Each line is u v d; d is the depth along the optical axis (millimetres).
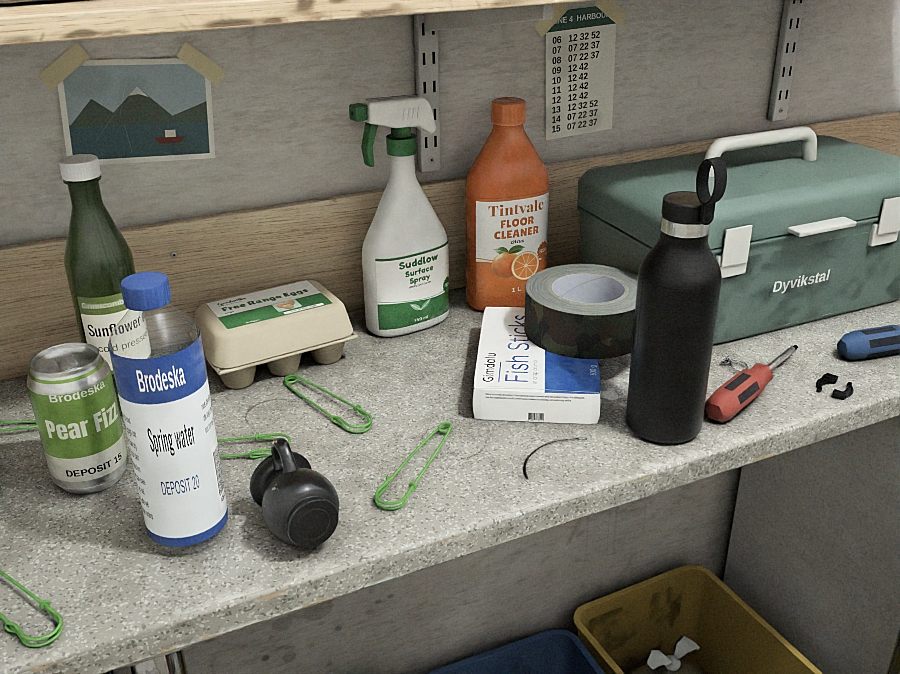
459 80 1061
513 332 972
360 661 1383
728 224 932
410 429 869
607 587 1565
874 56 1323
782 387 931
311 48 973
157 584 682
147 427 653
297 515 683
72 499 777
